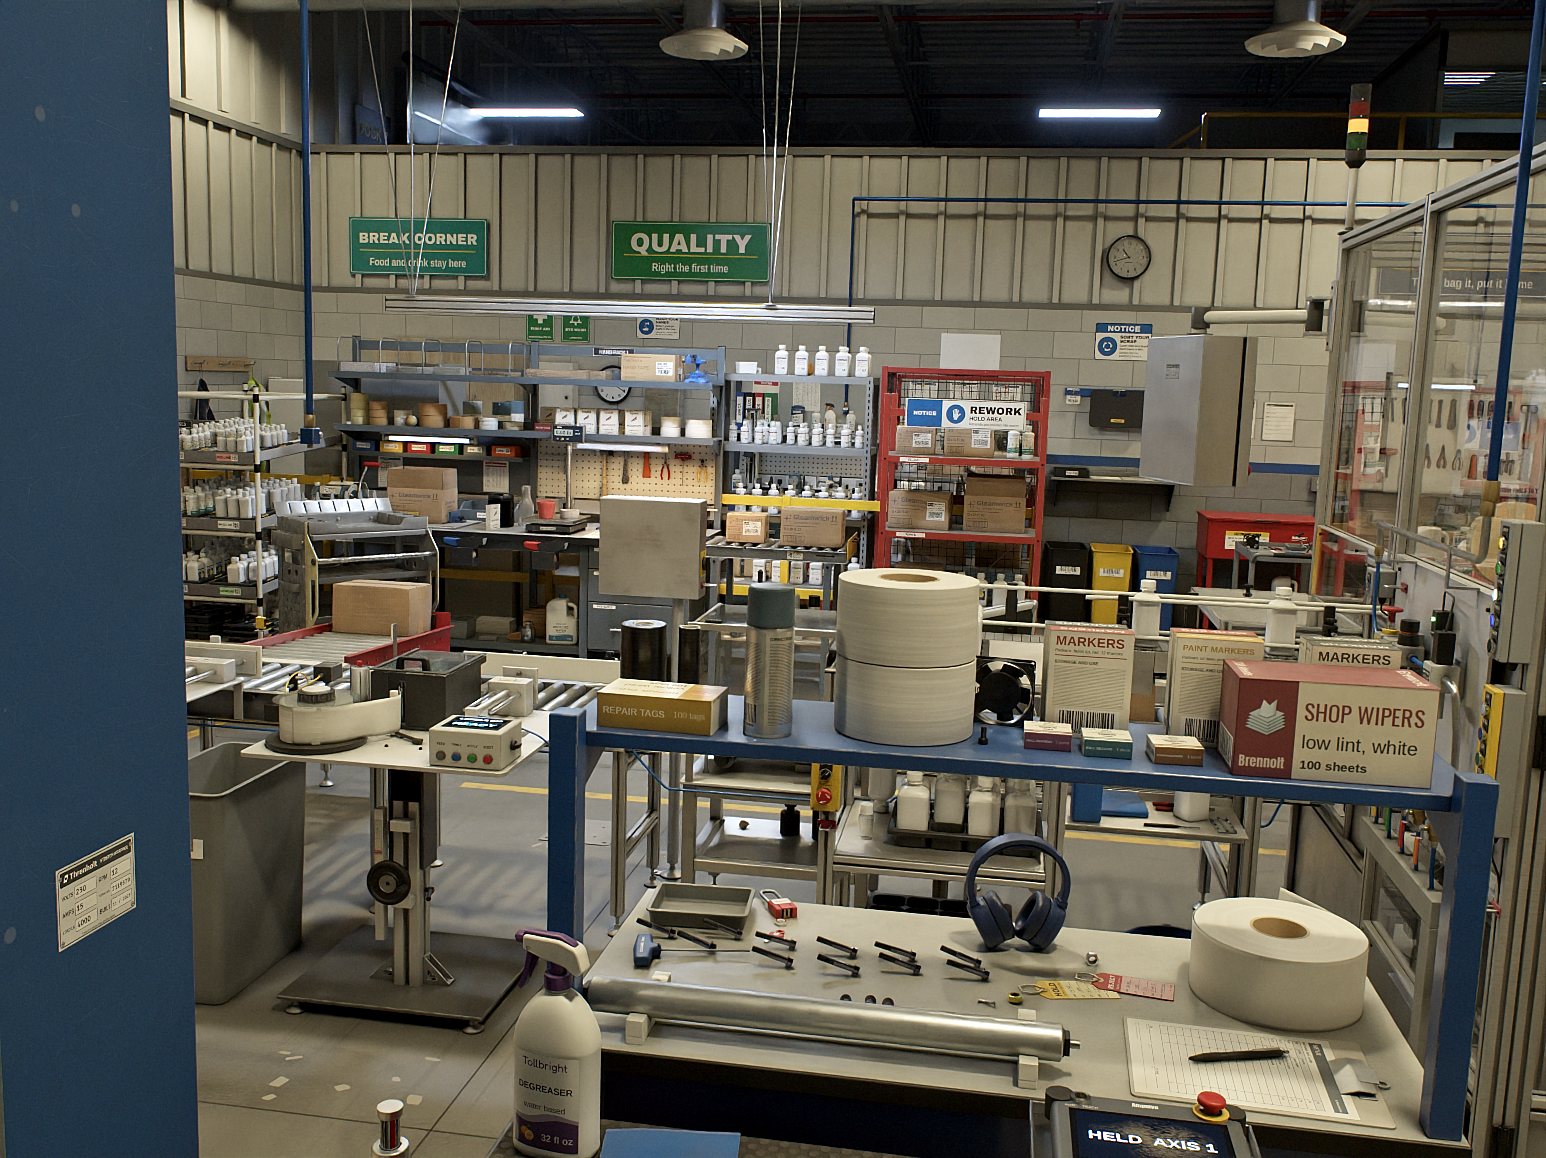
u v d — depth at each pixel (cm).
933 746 179.3
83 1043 126.1
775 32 1594.0
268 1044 363.4
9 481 112.8
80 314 120.3
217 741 652.8
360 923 444.5
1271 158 1010.5
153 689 133.7
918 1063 181.0
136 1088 134.5
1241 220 1021.9
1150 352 488.5
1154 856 533.7
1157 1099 173.6
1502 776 263.6
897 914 231.7
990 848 215.7
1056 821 332.3
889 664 177.6
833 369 1083.1
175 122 964.0
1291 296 1023.1
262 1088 341.2
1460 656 296.6
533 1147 164.9
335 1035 369.5
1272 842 554.8
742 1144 169.8
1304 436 1031.6
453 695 399.1
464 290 1124.2
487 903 464.7
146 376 130.0
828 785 333.3
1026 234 1048.5
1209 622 1060.9
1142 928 397.8
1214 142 1491.4
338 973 394.3
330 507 717.1
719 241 1084.9
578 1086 162.6
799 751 177.4
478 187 1114.1
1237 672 171.4
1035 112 2012.0
